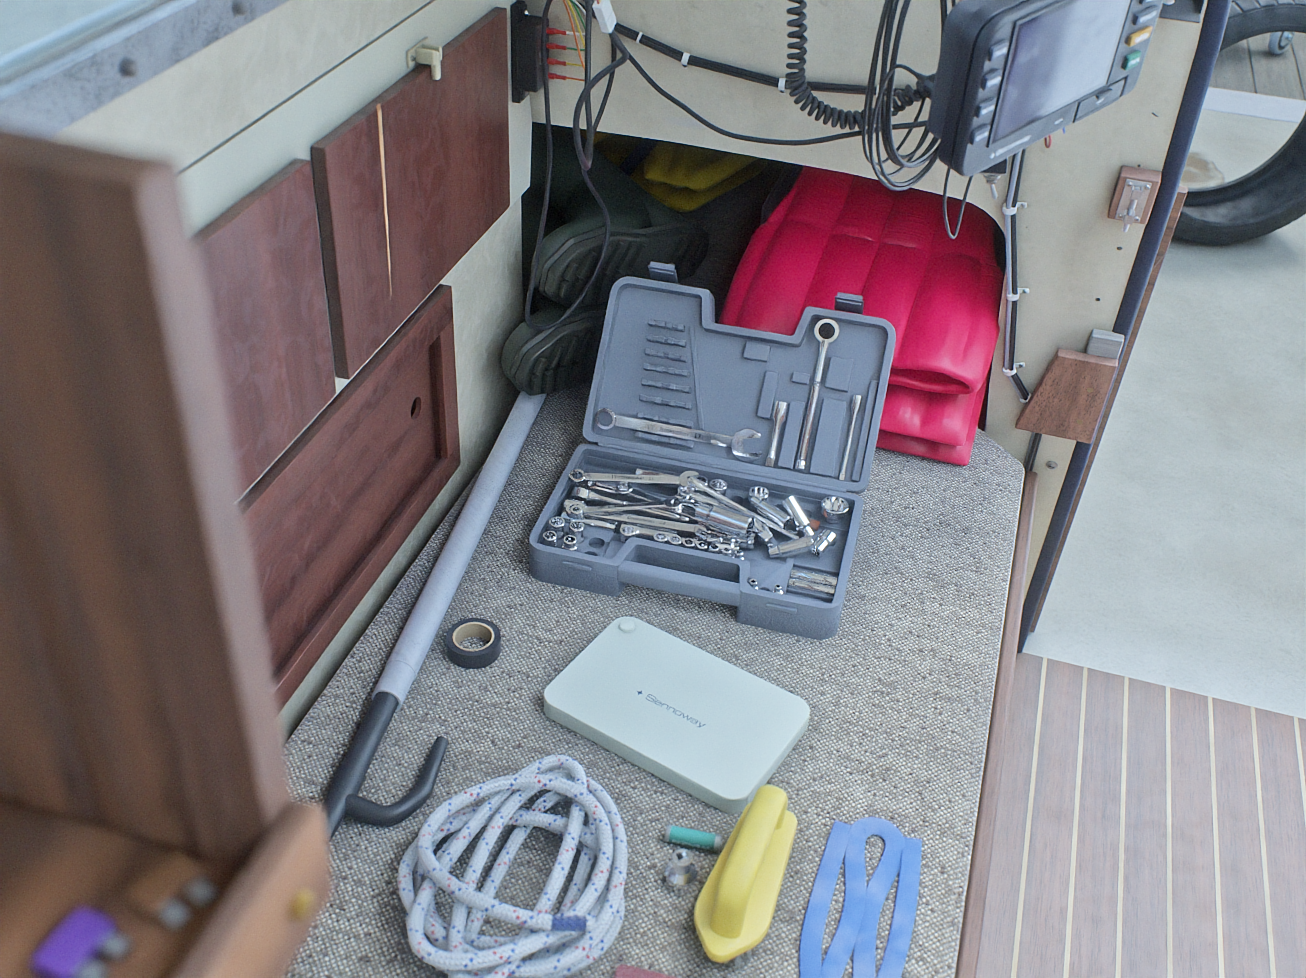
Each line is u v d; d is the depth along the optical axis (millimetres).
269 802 375
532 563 1455
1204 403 2701
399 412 1440
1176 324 2957
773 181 2324
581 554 1431
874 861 1182
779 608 1390
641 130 1586
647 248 1718
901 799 1239
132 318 280
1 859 393
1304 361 2852
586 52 1445
